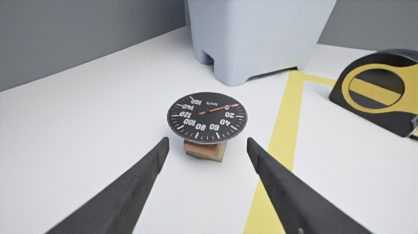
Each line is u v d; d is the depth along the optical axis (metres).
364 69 0.284
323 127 0.287
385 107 0.276
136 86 0.376
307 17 0.355
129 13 0.534
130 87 0.373
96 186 0.202
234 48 0.326
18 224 0.174
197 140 0.173
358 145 0.259
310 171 0.223
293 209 0.074
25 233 0.168
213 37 0.361
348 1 0.539
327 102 0.344
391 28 0.533
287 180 0.090
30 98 0.334
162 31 0.680
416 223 0.182
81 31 0.435
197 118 0.199
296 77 0.423
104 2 0.463
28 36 0.359
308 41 0.400
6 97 0.335
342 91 0.321
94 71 0.427
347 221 0.065
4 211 0.183
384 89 0.270
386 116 0.280
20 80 0.367
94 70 0.431
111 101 0.332
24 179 0.209
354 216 0.184
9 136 0.260
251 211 0.184
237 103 0.223
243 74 0.372
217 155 0.213
